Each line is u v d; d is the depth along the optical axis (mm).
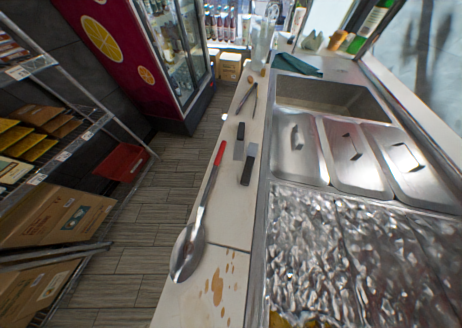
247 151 326
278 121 401
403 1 520
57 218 657
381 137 381
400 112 452
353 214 256
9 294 533
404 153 350
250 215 253
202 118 1760
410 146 331
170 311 179
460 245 234
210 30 1613
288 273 204
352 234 238
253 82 544
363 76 622
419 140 388
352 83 577
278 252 217
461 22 910
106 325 741
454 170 314
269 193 274
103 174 1019
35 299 611
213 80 1974
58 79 734
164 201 1134
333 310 182
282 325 210
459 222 258
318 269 206
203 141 1535
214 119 1760
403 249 228
